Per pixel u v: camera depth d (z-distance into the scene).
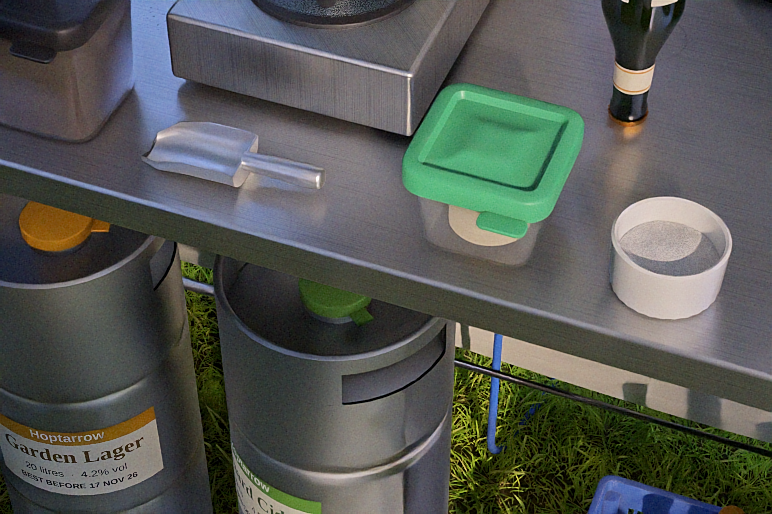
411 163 1.073
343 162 1.192
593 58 1.278
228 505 2.047
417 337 1.493
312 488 1.616
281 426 1.561
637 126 1.220
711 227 1.095
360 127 1.220
